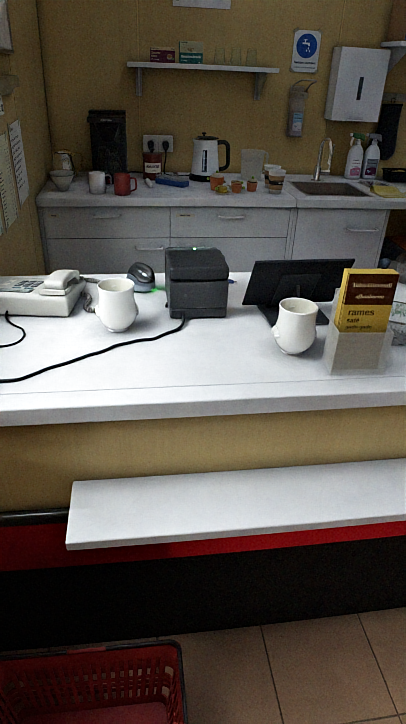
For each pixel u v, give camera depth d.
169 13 2.388
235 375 0.975
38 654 1.067
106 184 2.460
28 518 1.013
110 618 1.317
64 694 1.150
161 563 1.212
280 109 2.702
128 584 1.242
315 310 1.020
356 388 0.952
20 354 1.013
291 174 2.896
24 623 1.279
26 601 1.227
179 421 0.954
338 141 2.837
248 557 1.246
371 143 2.835
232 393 0.921
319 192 2.742
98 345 1.057
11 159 1.765
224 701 1.258
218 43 2.488
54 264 2.372
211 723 1.212
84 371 0.967
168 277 1.161
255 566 1.272
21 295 1.133
